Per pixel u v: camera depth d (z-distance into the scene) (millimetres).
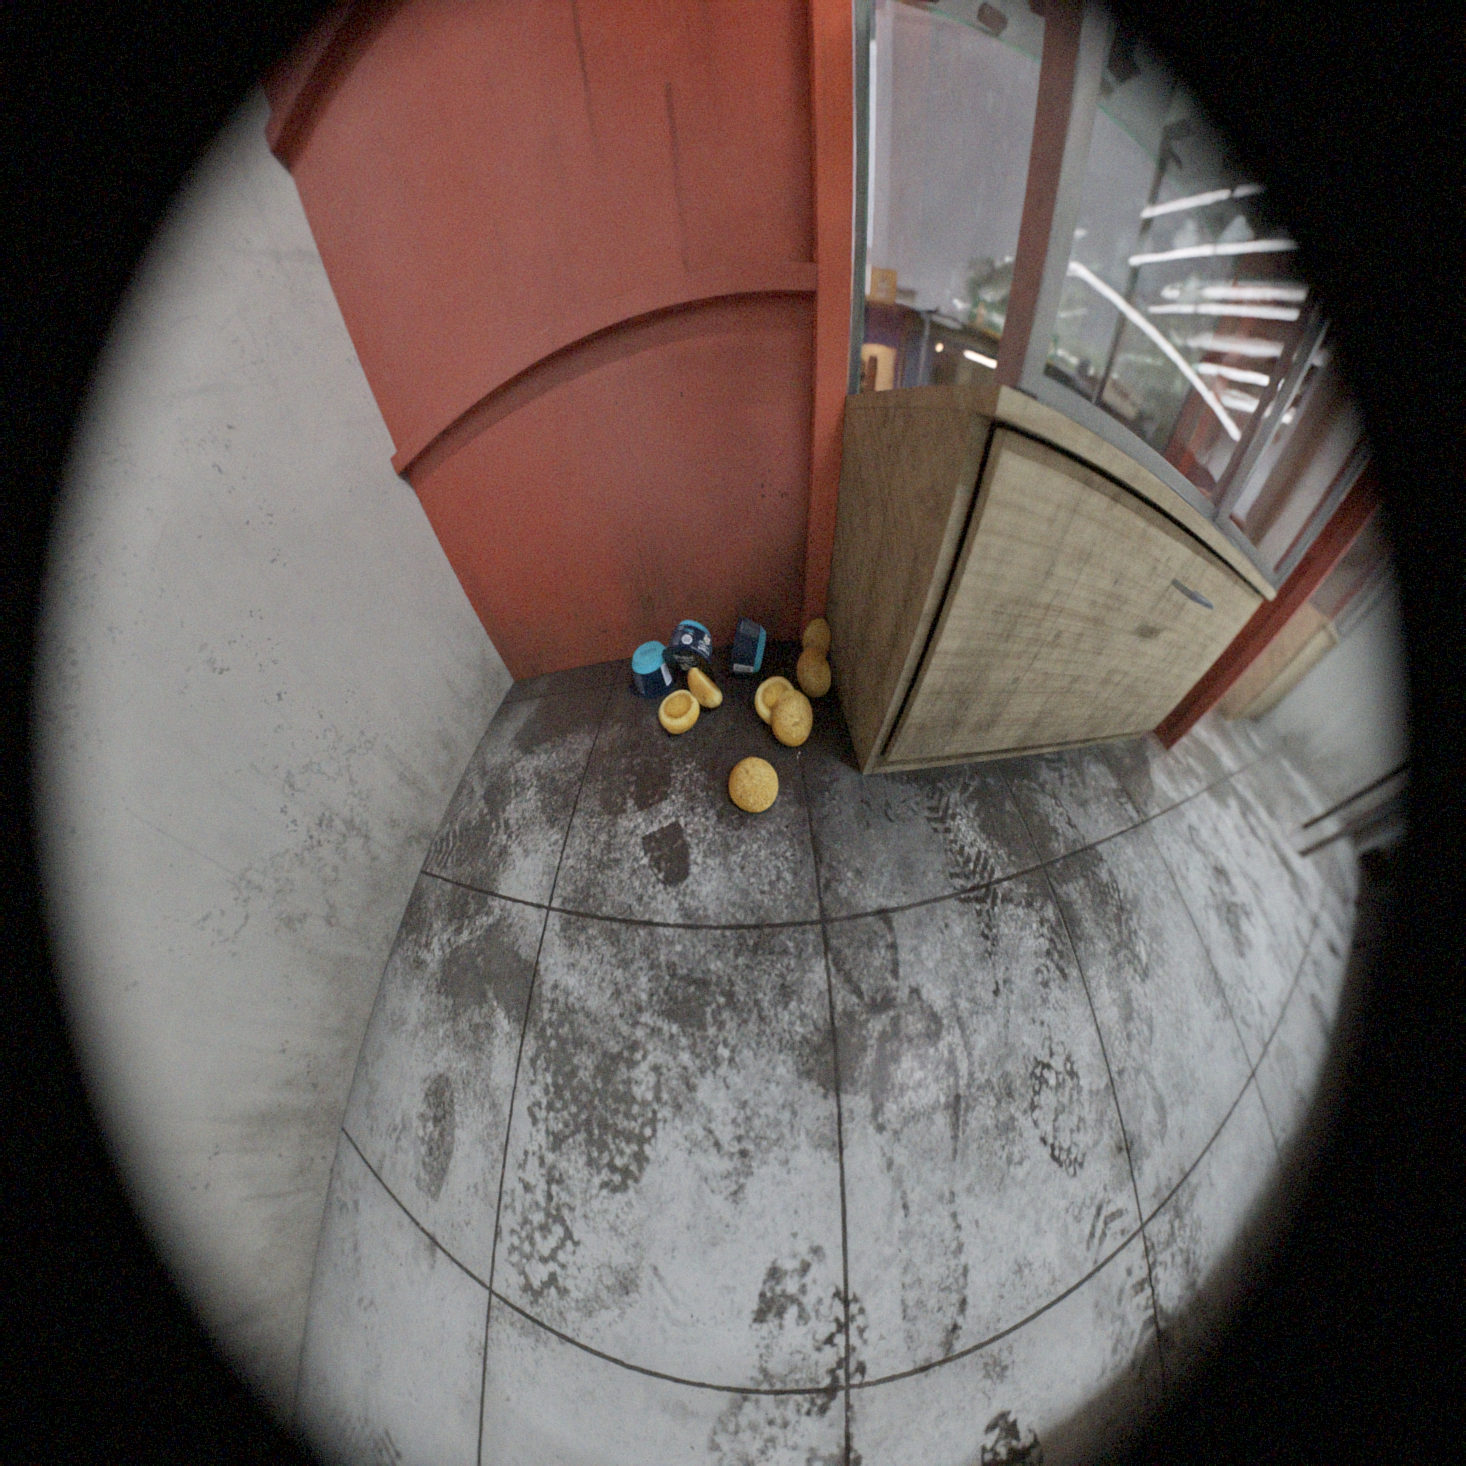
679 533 452
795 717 409
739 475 387
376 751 298
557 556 464
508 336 217
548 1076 214
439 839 404
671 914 318
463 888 347
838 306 207
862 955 263
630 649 619
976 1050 177
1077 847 249
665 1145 181
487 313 188
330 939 182
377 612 289
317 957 157
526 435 317
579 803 423
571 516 418
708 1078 217
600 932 310
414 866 355
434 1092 179
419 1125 151
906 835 330
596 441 342
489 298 176
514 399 277
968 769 365
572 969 284
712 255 188
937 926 260
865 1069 200
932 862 303
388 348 159
